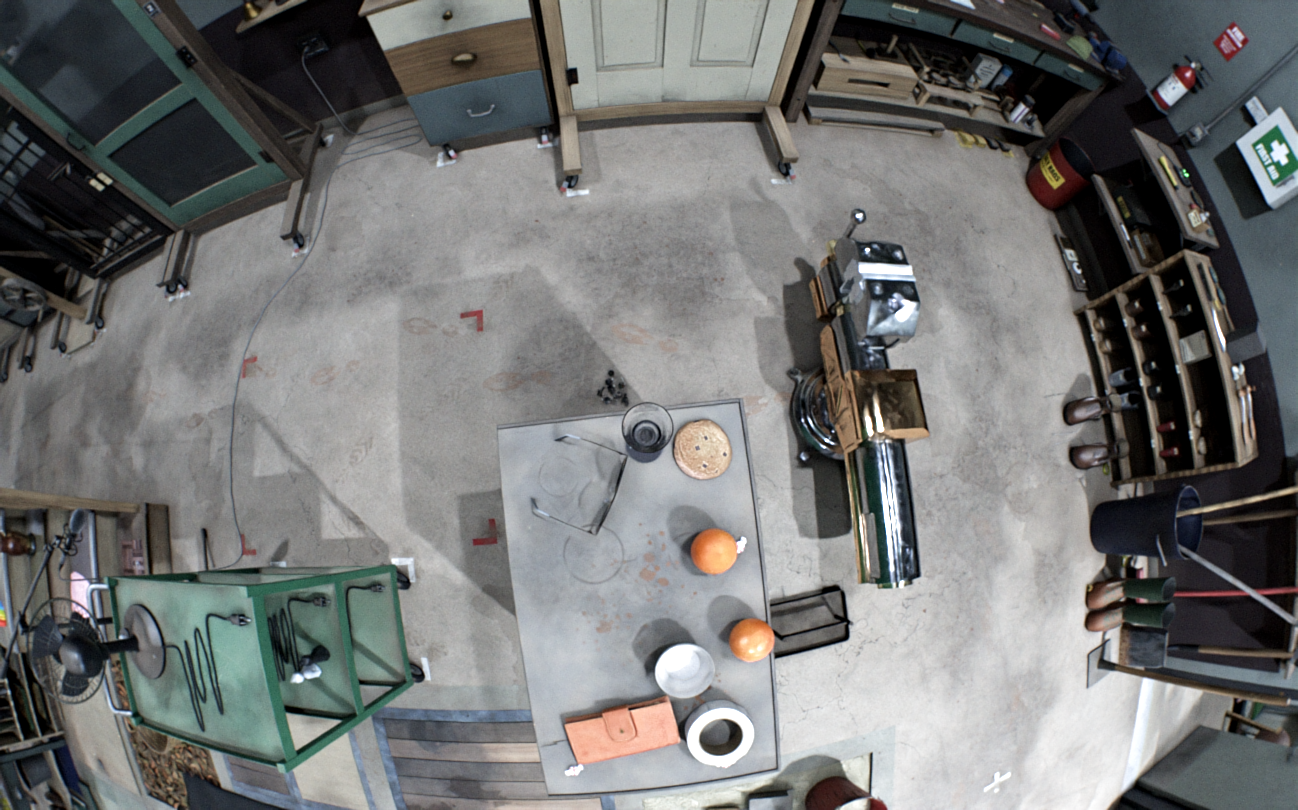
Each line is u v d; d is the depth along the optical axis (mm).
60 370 1819
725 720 816
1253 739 868
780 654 1630
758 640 769
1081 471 1743
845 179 1956
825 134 2001
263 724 799
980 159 2017
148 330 1847
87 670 531
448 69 1430
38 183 1151
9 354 1858
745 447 897
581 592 855
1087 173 1702
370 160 1976
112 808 1323
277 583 926
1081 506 1716
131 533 1494
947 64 1759
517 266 1867
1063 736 1527
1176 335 1258
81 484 1700
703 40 1469
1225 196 869
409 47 1275
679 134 1983
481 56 1405
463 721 1587
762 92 1759
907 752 1556
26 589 1049
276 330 1831
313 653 1110
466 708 1595
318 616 1182
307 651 1163
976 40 1293
